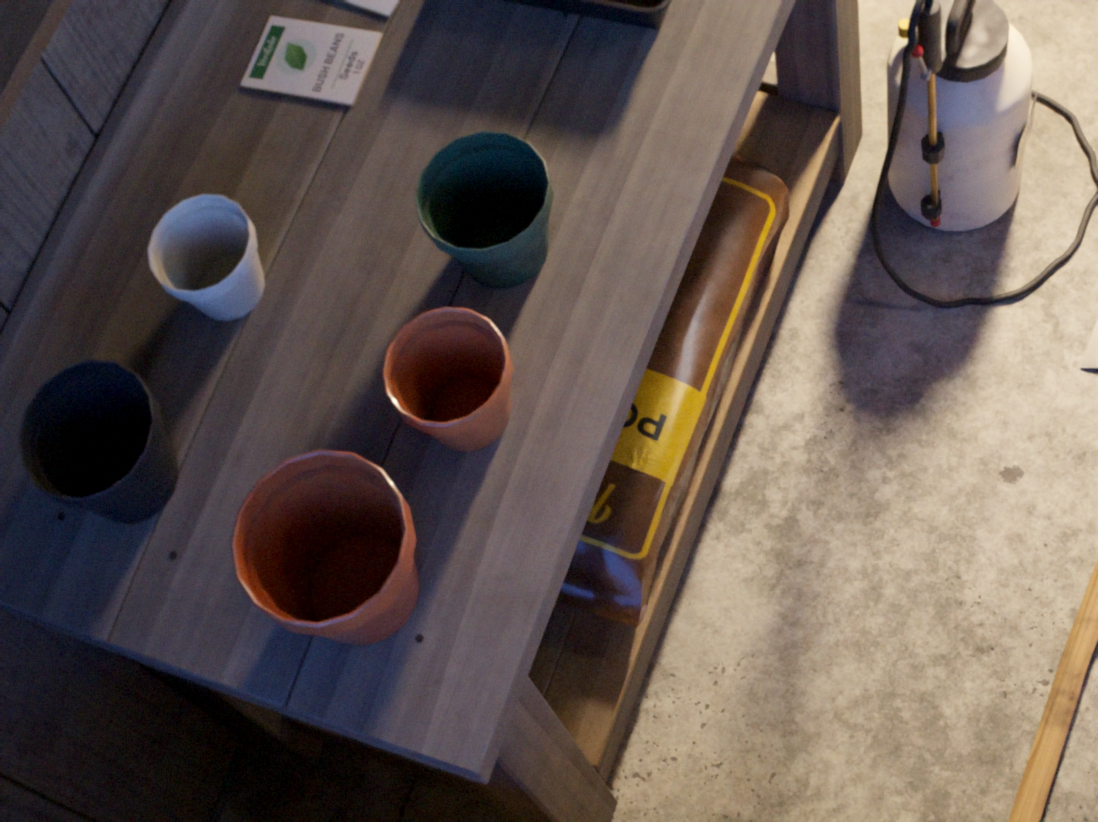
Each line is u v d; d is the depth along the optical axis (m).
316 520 1.592
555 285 1.712
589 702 2.276
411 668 1.606
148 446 1.543
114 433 1.662
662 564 2.326
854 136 2.663
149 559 1.639
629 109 1.766
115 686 2.052
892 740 2.462
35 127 1.570
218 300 1.651
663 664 2.496
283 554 1.573
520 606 1.622
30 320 1.624
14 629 1.796
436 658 1.609
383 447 1.667
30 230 1.617
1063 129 2.727
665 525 2.260
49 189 1.627
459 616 1.620
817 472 2.572
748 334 2.416
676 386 2.270
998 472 2.569
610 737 2.304
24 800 1.905
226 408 1.682
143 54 1.696
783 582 2.527
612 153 1.752
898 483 2.566
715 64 1.780
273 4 1.814
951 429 2.589
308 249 1.728
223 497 1.656
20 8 1.189
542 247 1.684
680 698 2.482
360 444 1.669
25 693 1.851
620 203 1.736
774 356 2.624
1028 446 2.580
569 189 1.741
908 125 2.440
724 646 2.502
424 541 1.640
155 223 1.741
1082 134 2.713
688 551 2.433
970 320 2.637
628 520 2.223
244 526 1.513
